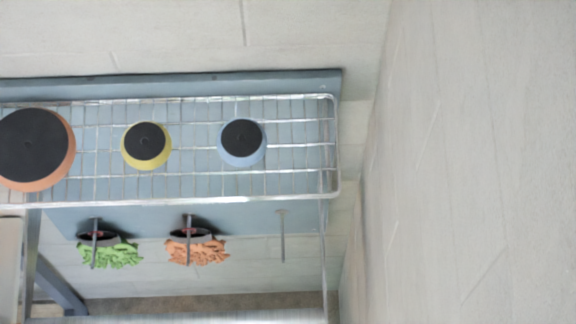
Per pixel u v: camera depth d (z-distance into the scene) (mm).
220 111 1585
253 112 1594
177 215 2109
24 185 1444
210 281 2770
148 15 1316
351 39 1403
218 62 1458
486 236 742
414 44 1101
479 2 738
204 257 2259
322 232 1821
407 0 1149
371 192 1703
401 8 1210
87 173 1840
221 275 2707
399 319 1338
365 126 1718
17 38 1364
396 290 1363
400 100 1249
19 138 1465
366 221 1835
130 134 1467
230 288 2861
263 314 1785
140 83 1477
